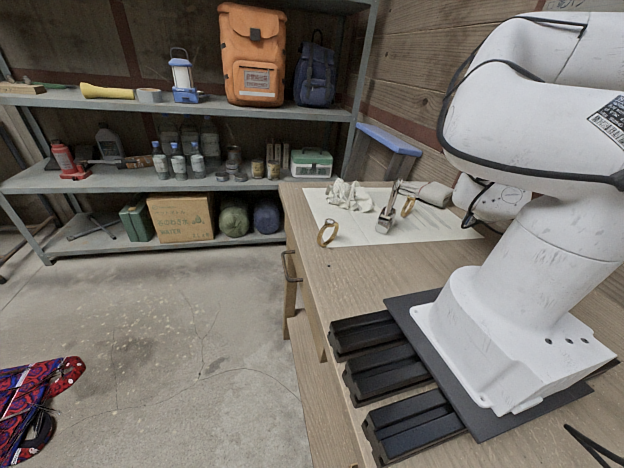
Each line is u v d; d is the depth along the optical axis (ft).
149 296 4.396
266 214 5.374
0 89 3.367
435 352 1.001
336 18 4.736
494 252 0.859
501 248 0.822
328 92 4.429
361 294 1.420
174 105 3.744
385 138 3.348
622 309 1.508
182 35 4.394
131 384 3.247
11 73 4.194
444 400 0.875
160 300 4.348
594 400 1.050
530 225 0.721
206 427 2.949
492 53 0.755
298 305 4.524
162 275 4.820
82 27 4.068
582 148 0.555
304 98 4.469
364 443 0.861
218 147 5.097
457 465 0.835
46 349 3.510
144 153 5.365
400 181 1.727
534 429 0.942
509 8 2.070
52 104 3.386
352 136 4.588
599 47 0.845
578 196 0.620
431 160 3.043
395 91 3.665
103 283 4.539
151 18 4.184
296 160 4.997
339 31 4.798
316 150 5.484
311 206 2.214
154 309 4.191
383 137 3.388
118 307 4.161
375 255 1.725
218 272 5.017
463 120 0.671
